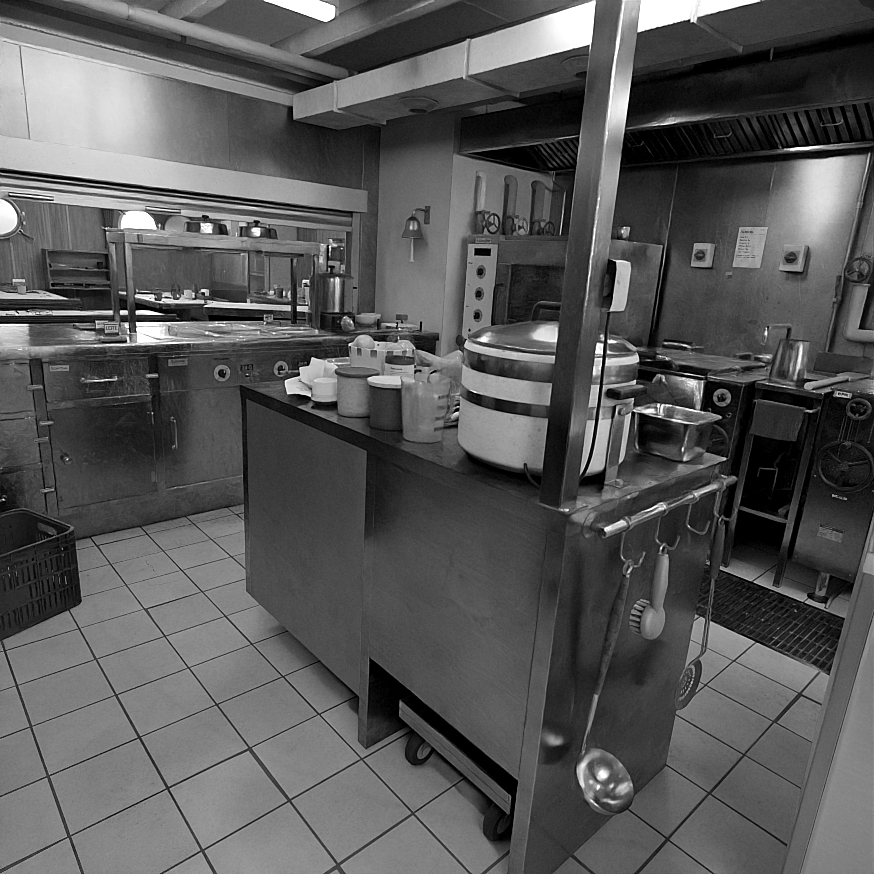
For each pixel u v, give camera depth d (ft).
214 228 10.512
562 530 3.587
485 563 4.122
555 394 3.508
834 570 8.511
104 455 9.142
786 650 7.673
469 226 12.649
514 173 13.121
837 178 9.946
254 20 10.339
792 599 8.854
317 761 5.493
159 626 7.320
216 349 9.786
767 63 7.645
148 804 4.967
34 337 8.913
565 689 4.033
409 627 4.875
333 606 5.739
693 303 11.962
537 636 3.858
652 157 11.503
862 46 6.923
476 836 4.862
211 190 11.139
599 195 3.142
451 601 4.442
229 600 7.954
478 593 4.214
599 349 3.882
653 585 4.117
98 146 10.087
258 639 7.184
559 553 3.635
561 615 3.771
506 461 4.066
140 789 5.101
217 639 7.137
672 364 9.411
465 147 11.541
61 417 8.645
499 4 9.132
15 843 4.579
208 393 9.979
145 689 6.260
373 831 4.851
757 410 8.821
